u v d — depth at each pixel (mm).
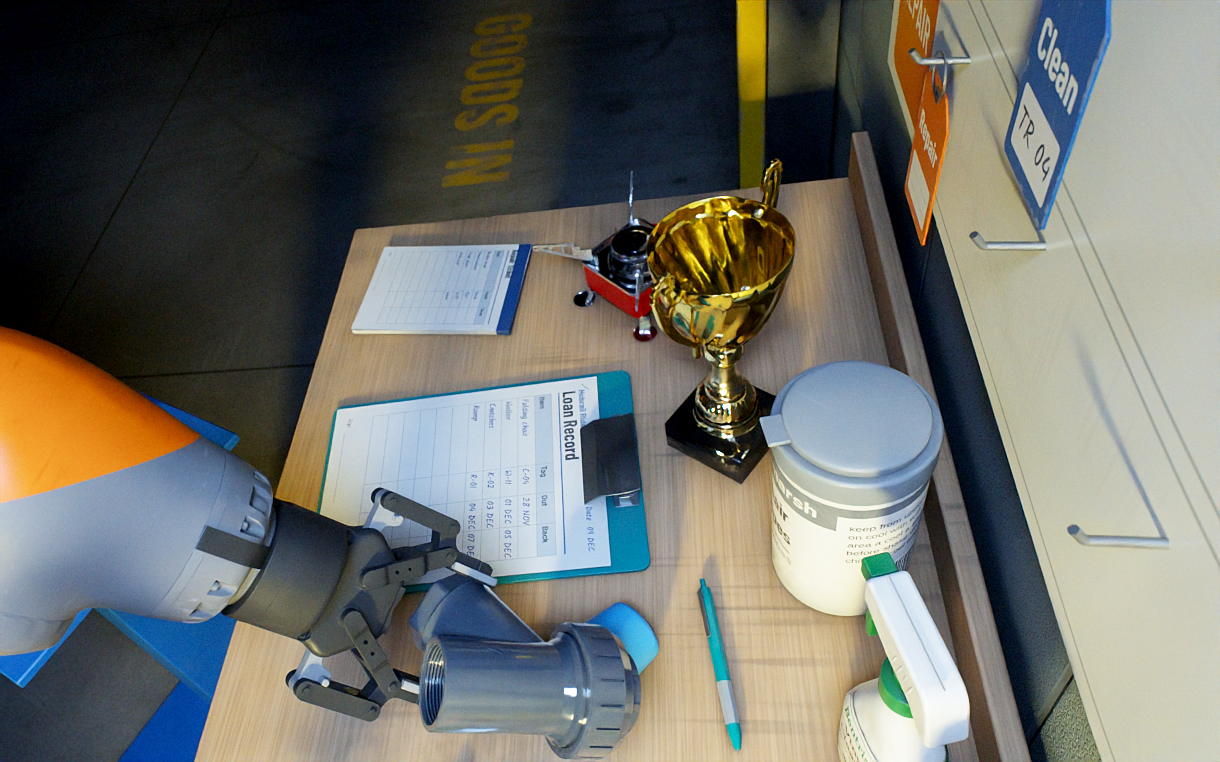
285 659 805
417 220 2475
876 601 510
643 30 2847
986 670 624
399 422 947
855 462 587
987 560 700
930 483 736
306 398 1005
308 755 745
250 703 785
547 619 778
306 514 558
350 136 2806
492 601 625
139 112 3167
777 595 751
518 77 2825
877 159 1032
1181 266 359
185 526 487
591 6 3005
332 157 2752
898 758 551
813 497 619
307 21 3350
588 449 868
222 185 2774
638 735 702
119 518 466
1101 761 508
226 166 2837
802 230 1014
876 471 583
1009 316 567
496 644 587
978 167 611
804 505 634
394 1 3312
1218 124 331
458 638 584
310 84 3055
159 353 2335
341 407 980
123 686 1739
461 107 2784
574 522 827
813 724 682
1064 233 472
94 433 463
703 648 735
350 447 939
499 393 945
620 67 2743
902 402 609
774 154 1378
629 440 855
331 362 1033
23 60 3632
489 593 634
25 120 3301
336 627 573
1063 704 558
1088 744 524
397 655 785
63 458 450
